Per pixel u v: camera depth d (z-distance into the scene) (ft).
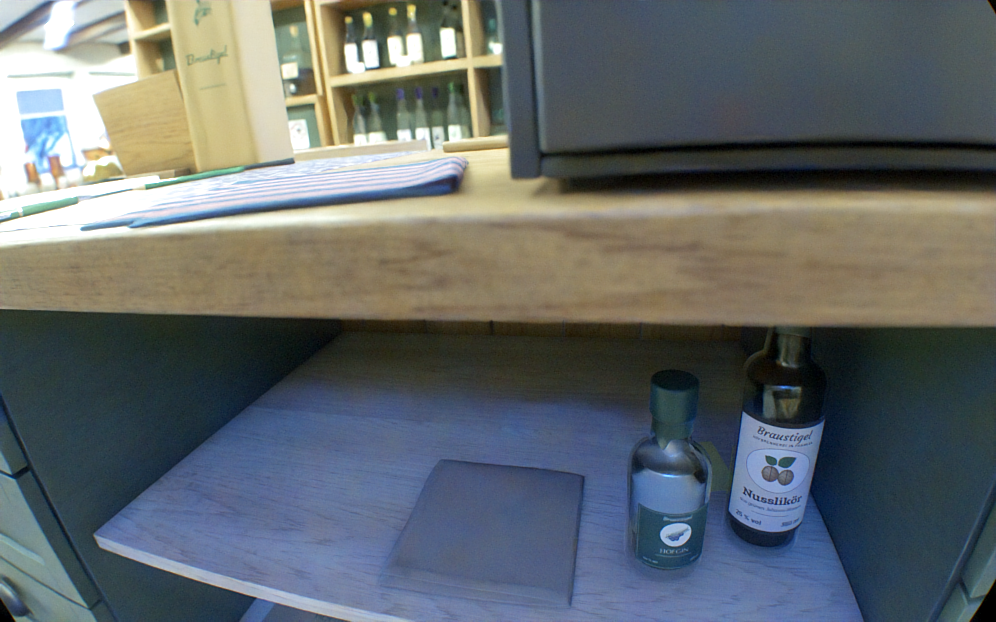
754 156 0.521
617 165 0.560
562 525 1.335
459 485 1.497
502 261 0.539
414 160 1.661
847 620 0.966
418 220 0.548
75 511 1.345
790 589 1.073
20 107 16.374
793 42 0.440
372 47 7.083
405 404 2.049
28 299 0.775
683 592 1.112
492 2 7.003
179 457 1.761
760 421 1.074
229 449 1.821
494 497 1.440
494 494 1.450
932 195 0.442
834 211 0.442
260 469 1.695
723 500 1.382
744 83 0.464
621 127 0.507
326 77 7.193
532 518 1.361
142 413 1.613
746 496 1.150
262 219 0.614
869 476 1.027
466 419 1.906
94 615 1.364
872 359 1.045
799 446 1.047
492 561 1.237
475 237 0.537
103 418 1.466
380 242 0.567
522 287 0.543
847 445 1.154
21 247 0.736
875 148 0.488
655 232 0.489
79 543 1.345
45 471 1.263
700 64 0.468
